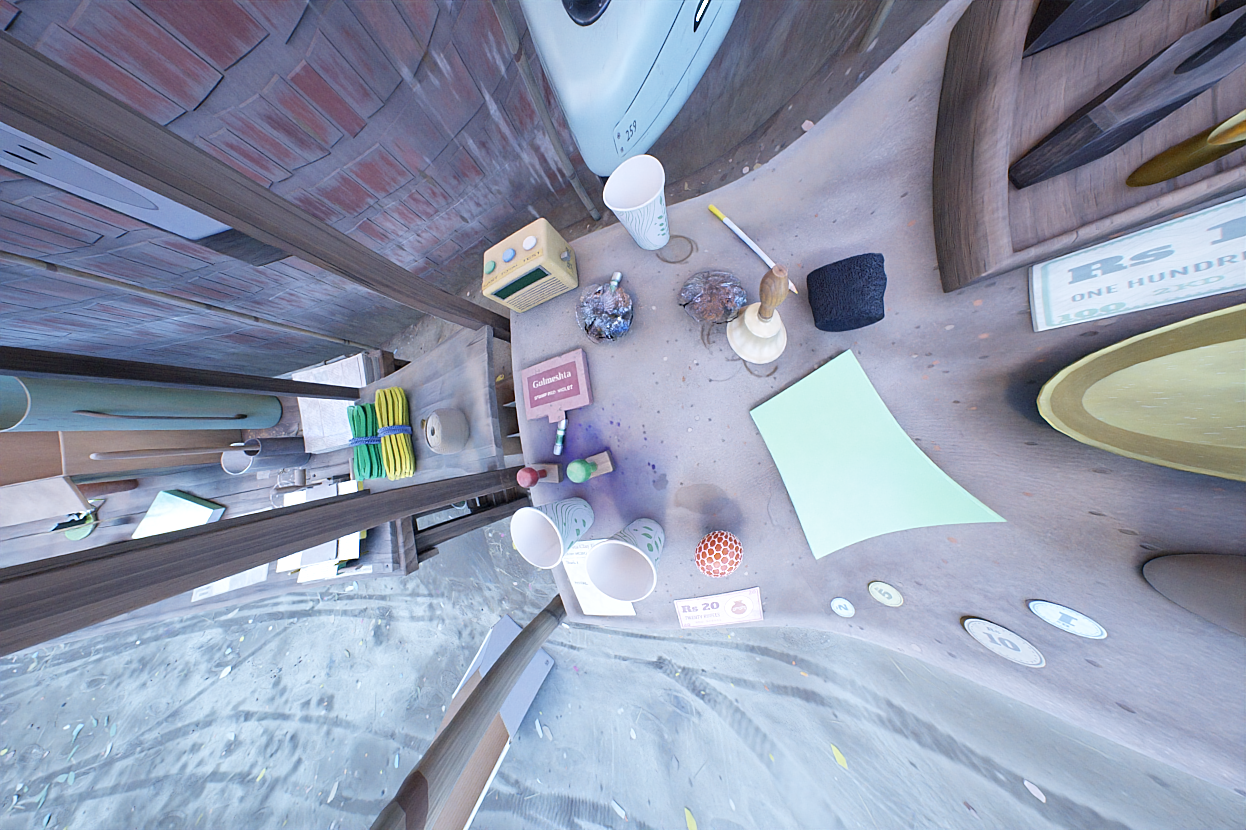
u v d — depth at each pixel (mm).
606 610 369
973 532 240
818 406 277
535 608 1443
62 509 803
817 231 278
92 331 1928
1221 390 219
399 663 1880
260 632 2378
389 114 896
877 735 928
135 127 199
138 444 824
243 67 885
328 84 874
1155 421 222
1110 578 229
